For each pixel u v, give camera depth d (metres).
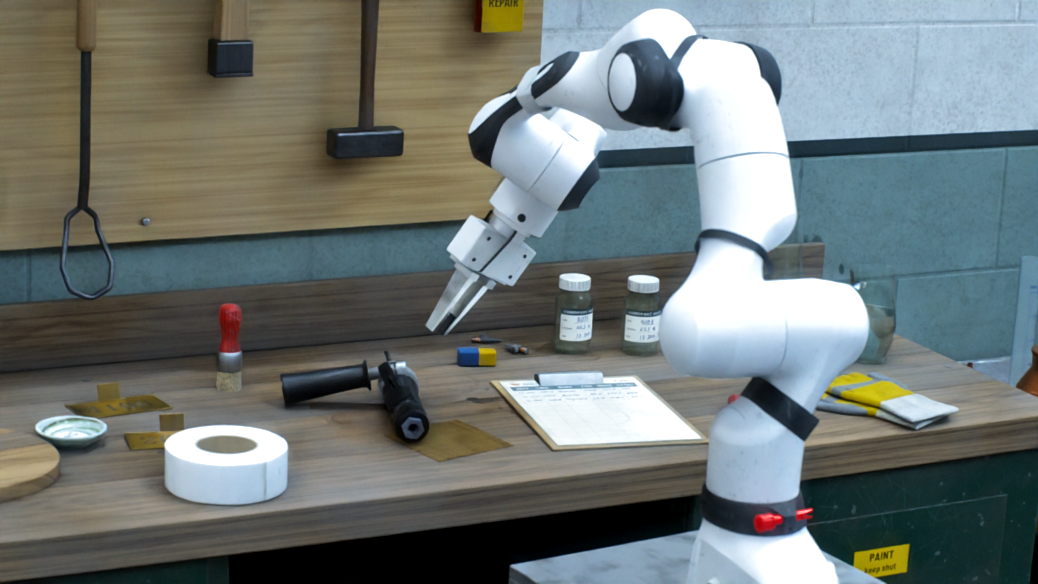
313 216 3.611
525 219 3.271
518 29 3.632
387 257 3.711
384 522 3.009
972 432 3.427
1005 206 4.262
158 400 3.340
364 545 3.768
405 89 3.631
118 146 3.440
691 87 2.786
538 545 3.675
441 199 3.705
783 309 2.690
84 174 3.366
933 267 4.218
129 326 3.507
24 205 3.395
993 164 4.226
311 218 3.611
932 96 4.126
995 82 4.183
